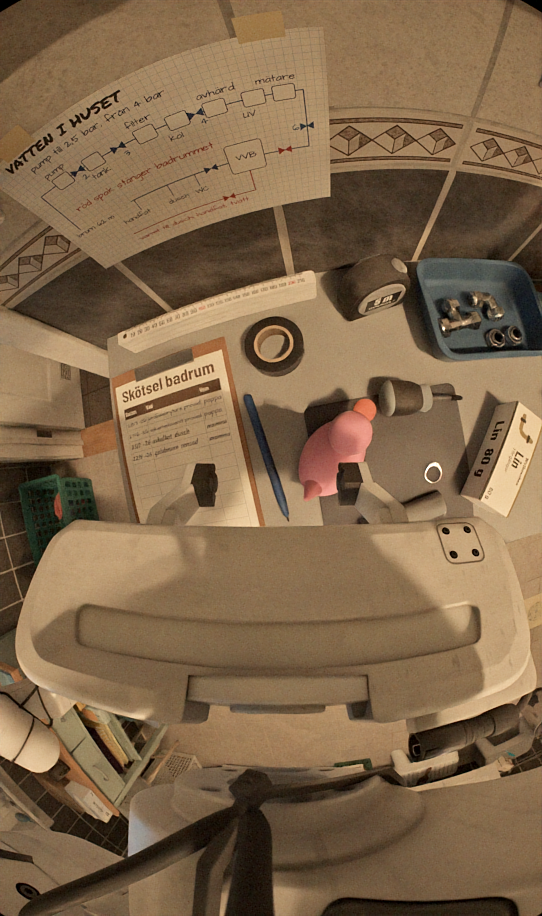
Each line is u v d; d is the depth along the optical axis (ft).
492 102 0.194
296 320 0.996
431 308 0.795
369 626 0.277
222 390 1.035
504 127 0.251
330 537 0.353
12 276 0.554
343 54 0.175
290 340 0.940
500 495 0.772
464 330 0.884
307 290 0.917
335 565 0.325
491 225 0.650
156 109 0.265
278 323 0.944
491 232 0.689
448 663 0.228
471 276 0.836
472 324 0.833
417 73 0.187
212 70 0.204
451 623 0.267
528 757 2.597
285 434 1.017
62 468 4.451
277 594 0.302
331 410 0.981
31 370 3.245
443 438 0.921
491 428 0.865
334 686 0.203
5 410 2.754
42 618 0.250
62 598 0.282
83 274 0.693
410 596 0.290
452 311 0.838
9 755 0.674
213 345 1.038
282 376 1.011
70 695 0.185
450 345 0.897
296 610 0.288
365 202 0.619
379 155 0.442
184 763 4.055
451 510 0.923
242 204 0.594
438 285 0.890
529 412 0.748
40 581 0.283
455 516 0.921
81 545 0.341
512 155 0.329
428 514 0.889
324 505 0.995
